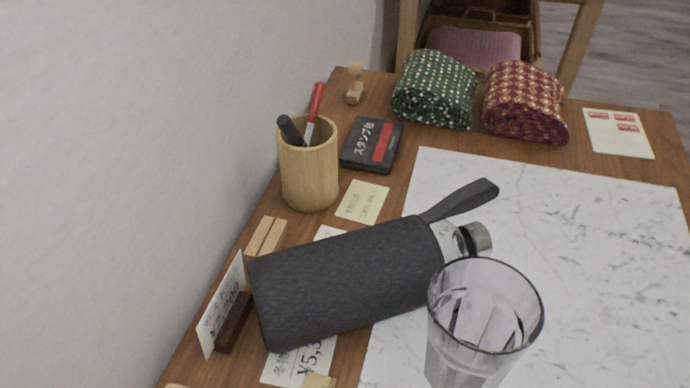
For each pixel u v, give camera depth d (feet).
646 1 9.400
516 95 2.216
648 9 9.140
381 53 4.690
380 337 1.565
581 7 3.880
